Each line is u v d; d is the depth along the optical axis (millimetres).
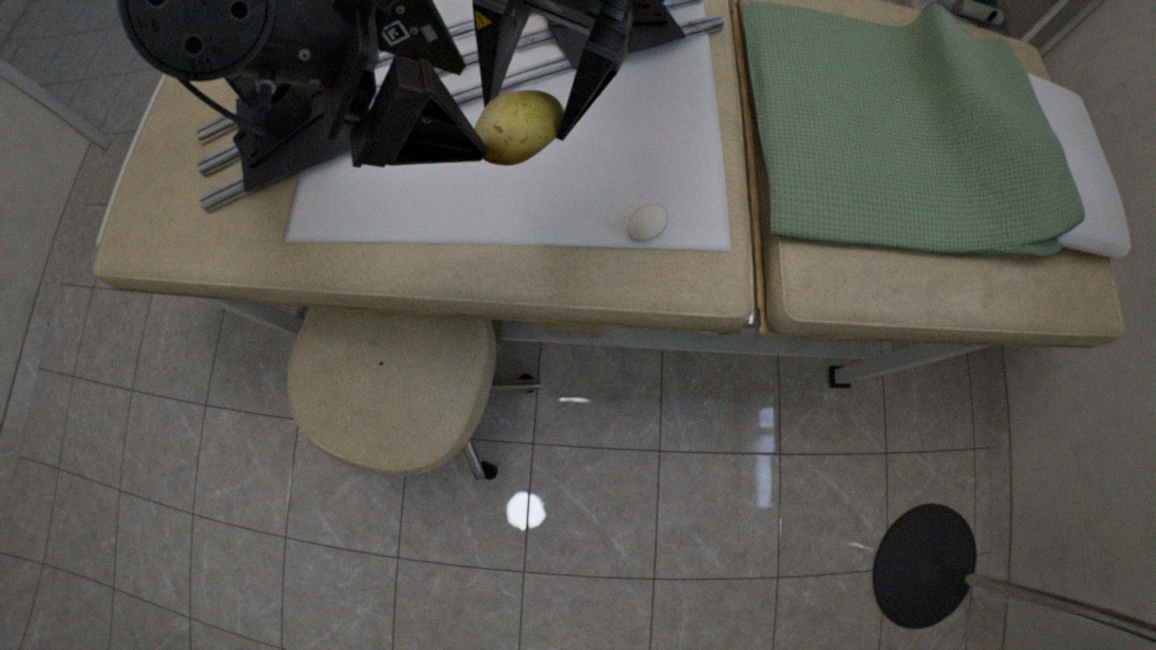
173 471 1143
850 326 598
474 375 749
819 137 636
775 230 603
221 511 1120
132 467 1137
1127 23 770
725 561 1121
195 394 1210
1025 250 582
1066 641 790
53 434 1145
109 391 1198
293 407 729
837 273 605
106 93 1539
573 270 601
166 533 1089
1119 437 775
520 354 1265
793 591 1097
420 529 1133
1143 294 753
